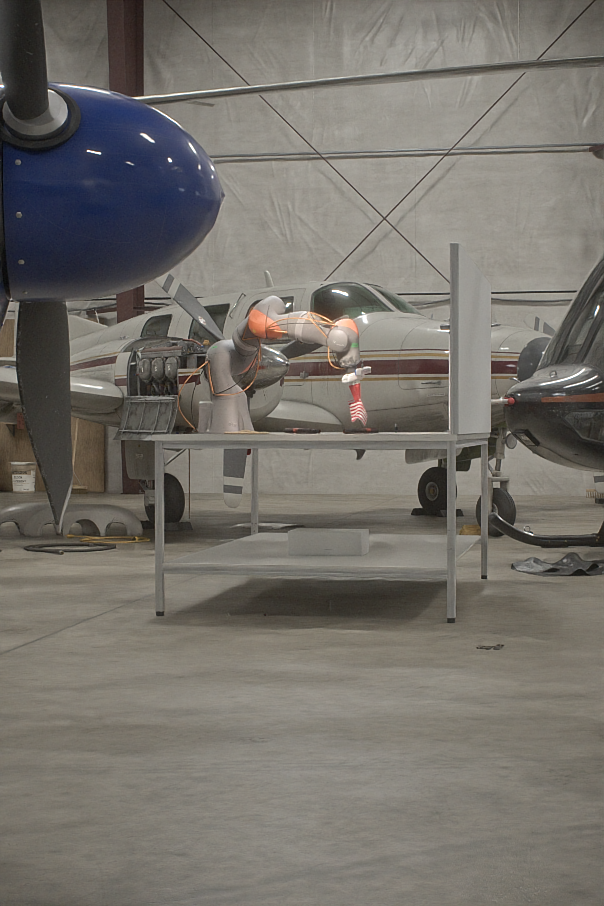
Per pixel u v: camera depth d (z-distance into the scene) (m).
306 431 6.778
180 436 6.502
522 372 10.632
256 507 8.343
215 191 2.208
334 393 11.748
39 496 17.787
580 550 9.967
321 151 18.287
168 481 11.933
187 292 10.279
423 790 3.409
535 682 4.842
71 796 3.359
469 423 6.796
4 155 2.068
